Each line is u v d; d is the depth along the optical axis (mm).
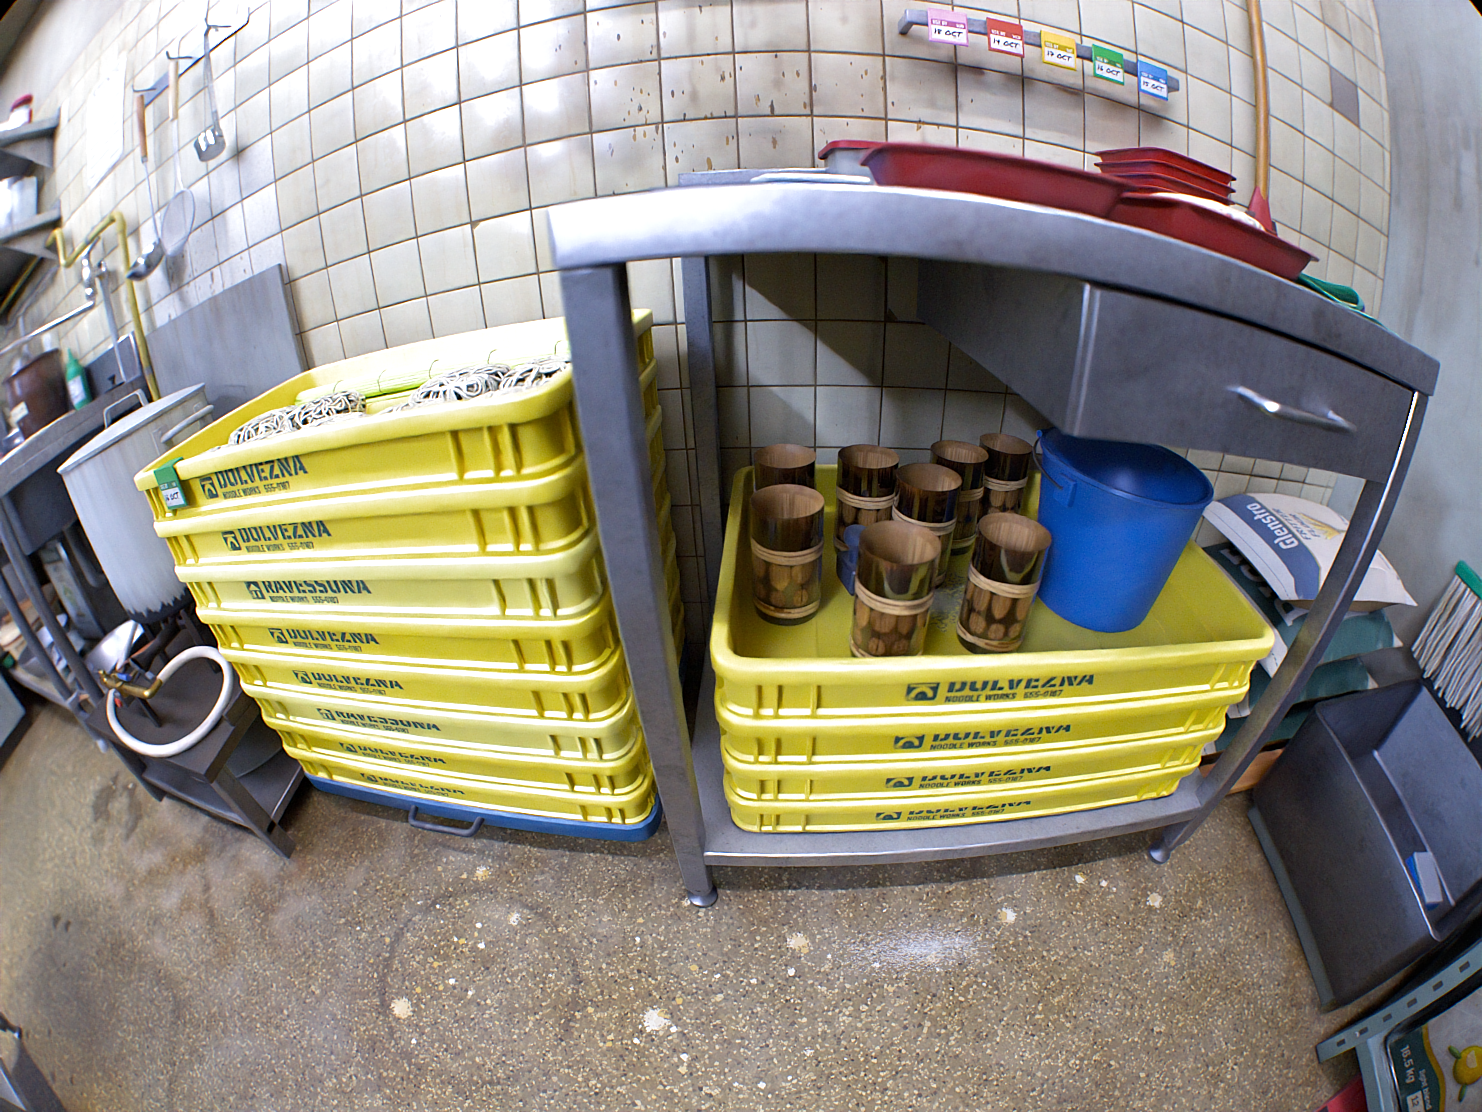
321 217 636
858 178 465
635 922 693
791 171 614
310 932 609
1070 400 310
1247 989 452
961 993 576
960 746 539
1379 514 309
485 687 552
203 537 470
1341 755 474
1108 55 419
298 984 531
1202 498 500
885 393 813
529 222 676
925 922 670
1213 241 250
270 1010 480
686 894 730
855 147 479
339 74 488
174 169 505
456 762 656
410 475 422
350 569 472
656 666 442
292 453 399
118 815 677
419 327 764
